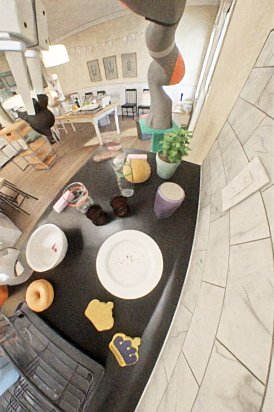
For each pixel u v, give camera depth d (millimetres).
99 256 289
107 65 2057
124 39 1458
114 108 1942
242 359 51
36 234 292
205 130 567
